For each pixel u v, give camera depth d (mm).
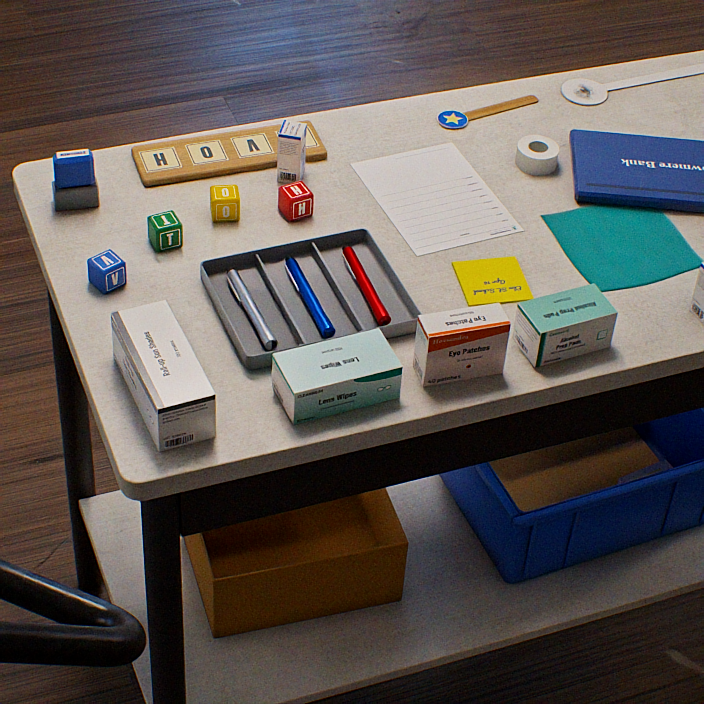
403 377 1652
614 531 2158
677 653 2344
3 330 2795
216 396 1616
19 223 3023
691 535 2229
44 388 2692
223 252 1789
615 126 2023
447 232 1837
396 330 1688
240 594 2004
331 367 1592
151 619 1727
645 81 2104
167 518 1610
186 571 2133
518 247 1825
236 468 1559
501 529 2112
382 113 2014
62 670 2263
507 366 1674
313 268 1770
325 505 2229
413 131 1988
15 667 2262
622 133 1983
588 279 1787
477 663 2314
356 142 1963
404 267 1787
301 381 1574
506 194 1900
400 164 1932
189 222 1826
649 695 2284
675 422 2281
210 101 3365
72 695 2232
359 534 2193
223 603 2007
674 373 1717
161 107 3339
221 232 1816
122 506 2213
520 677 2299
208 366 1649
